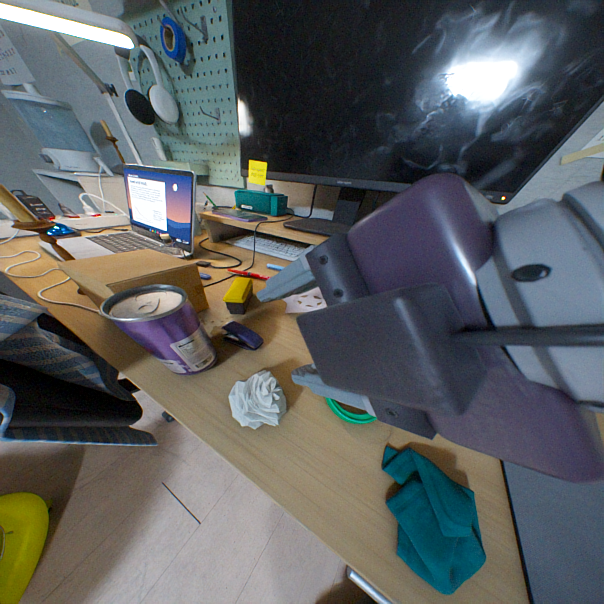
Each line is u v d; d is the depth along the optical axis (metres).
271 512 0.554
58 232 0.505
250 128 0.382
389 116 0.285
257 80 0.330
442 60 0.236
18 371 0.206
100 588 0.437
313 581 0.465
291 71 0.304
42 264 0.398
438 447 0.173
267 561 0.484
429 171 0.302
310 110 0.322
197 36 0.421
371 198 0.476
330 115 0.315
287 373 0.225
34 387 0.201
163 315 0.126
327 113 0.315
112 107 0.513
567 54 0.200
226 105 0.484
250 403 0.167
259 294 0.142
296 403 0.196
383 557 0.120
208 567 0.470
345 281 0.065
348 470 0.154
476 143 0.263
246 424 0.161
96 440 0.238
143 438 0.331
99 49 0.564
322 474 0.151
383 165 0.323
